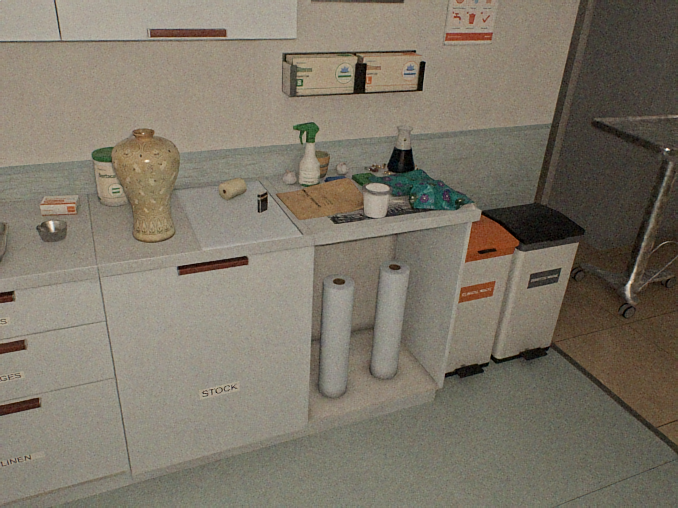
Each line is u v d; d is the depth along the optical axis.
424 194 1.923
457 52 2.205
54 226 1.641
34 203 1.810
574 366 2.674
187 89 1.875
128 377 1.715
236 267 1.689
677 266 3.606
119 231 1.672
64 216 1.740
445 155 2.402
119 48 1.744
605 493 2.053
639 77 3.303
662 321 3.049
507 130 2.466
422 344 2.416
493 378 2.573
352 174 2.180
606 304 3.169
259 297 1.770
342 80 1.991
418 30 2.100
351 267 2.457
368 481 2.046
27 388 1.601
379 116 2.197
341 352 2.140
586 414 2.402
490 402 2.436
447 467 2.119
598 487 2.075
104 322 1.603
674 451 2.243
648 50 3.227
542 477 2.101
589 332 2.925
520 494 2.031
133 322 1.638
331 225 1.780
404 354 2.501
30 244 1.578
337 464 2.106
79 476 1.809
